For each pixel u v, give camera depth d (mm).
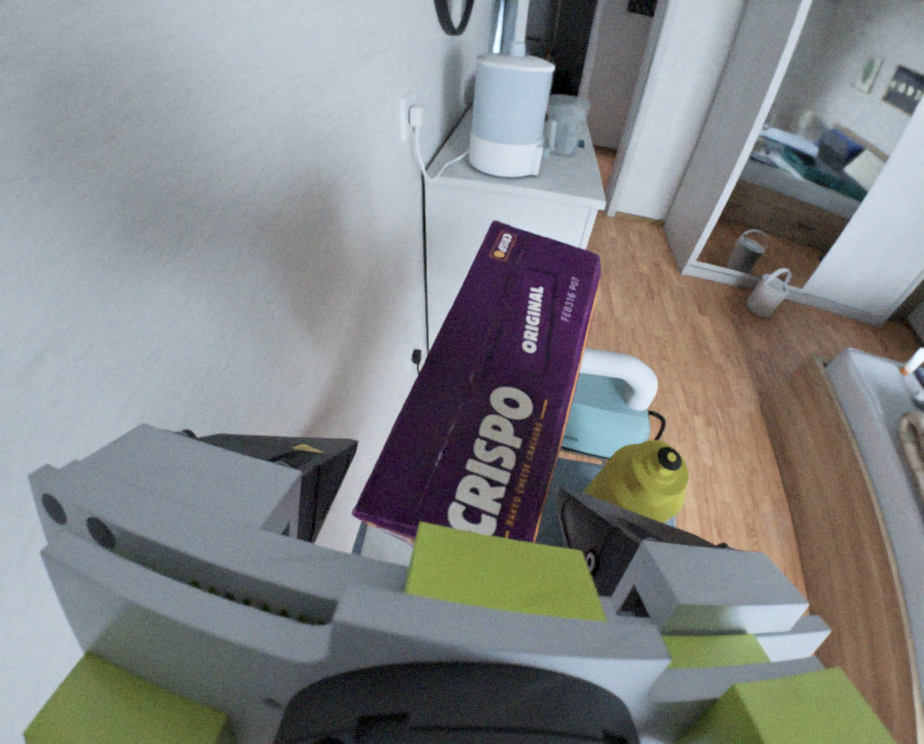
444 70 908
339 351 622
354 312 658
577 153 1051
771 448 1492
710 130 1978
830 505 1095
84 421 196
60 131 139
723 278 2245
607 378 483
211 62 231
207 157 262
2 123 105
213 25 217
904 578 736
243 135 296
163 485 61
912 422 858
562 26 4970
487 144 831
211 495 63
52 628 159
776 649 72
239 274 340
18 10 85
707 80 1862
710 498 1341
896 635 670
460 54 1042
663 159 2308
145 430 74
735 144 1697
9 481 141
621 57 2938
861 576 874
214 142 265
